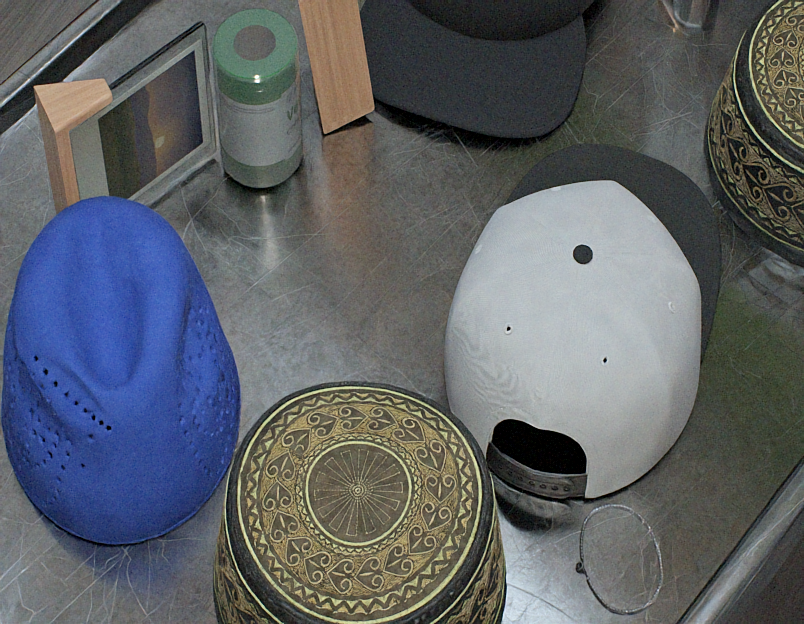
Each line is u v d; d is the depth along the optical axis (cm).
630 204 128.6
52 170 133.1
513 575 123.6
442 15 146.0
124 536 123.8
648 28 149.1
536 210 127.4
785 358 132.6
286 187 140.3
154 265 121.7
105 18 147.5
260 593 114.0
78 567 123.6
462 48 145.7
